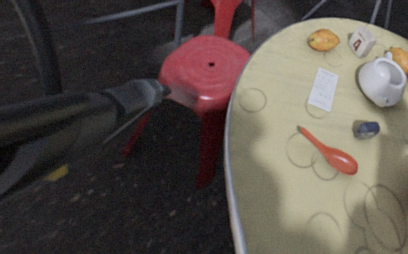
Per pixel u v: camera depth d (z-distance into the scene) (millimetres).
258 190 480
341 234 481
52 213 996
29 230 979
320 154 567
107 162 1074
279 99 630
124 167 1071
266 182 493
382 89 687
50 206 1004
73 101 339
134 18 1555
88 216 994
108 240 971
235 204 456
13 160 332
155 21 1588
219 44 1060
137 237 979
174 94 885
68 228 980
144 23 1552
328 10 2332
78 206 1005
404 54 846
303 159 546
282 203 479
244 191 472
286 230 457
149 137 1148
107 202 1014
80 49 1344
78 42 1367
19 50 1300
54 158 352
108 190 1030
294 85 675
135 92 455
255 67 674
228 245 1009
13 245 965
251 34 1783
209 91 897
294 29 836
